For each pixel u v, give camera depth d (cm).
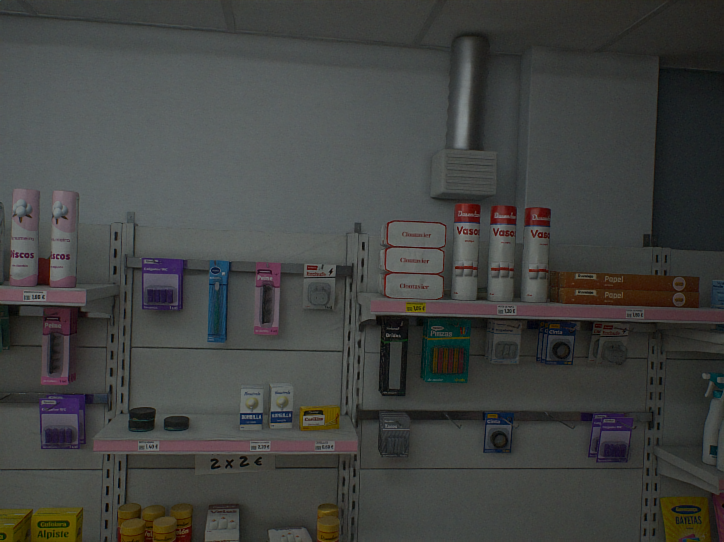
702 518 201.9
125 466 181.7
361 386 189.9
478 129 195.4
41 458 178.9
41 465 179.0
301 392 188.9
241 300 186.2
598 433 196.8
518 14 177.7
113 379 180.9
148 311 183.0
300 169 202.9
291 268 184.8
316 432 169.2
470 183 193.1
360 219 205.6
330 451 164.0
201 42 198.4
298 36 200.0
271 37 201.1
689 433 203.6
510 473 196.3
